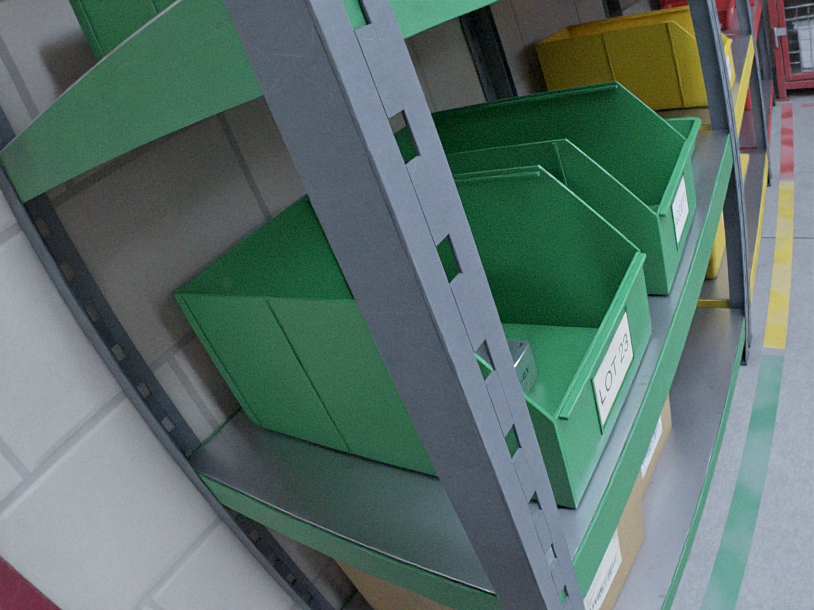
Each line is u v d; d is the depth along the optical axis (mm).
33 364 474
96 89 255
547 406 485
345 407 477
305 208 667
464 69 1016
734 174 917
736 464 902
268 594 707
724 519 824
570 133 729
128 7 349
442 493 451
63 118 293
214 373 643
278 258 639
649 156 687
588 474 402
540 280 556
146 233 568
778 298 1207
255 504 521
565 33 1236
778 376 1021
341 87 172
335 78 171
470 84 1033
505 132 780
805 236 1359
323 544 479
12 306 456
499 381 252
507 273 573
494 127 784
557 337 561
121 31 369
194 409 623
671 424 893
